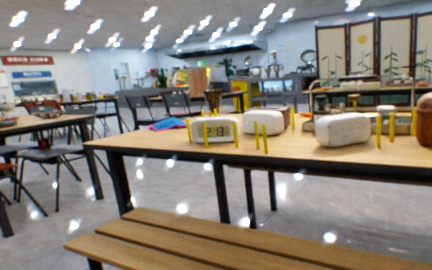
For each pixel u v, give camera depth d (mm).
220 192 1726
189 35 10833
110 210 2117
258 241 873
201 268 769
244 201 2096
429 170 592
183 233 974
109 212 2085
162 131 1252
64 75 11019
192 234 956
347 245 1485
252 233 919
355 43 4169
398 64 3974
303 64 9623
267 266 756
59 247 1674
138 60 13679
